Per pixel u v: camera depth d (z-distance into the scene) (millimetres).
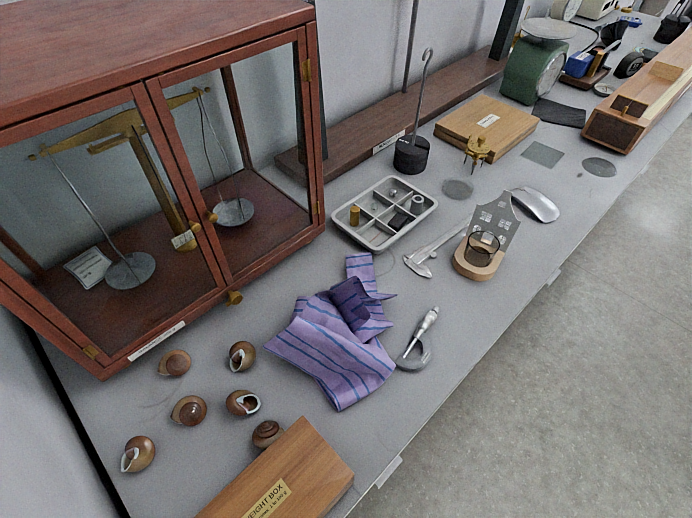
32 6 437
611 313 1591
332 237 769
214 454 516
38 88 318
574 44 1370
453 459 1238
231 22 411
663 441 1277
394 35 992
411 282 699
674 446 1267
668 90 980
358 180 882
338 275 708
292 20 437
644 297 1643
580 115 1057
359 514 1142
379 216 783
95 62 349
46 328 439
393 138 961
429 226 790
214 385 576
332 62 895
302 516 421
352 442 527
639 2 2964
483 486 1191
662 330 1542
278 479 443
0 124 307
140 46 371
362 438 530
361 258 698
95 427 537
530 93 1065
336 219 766
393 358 605
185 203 478
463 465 1228
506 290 689
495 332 635
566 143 981
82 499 431
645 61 1244
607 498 1173
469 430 1295
